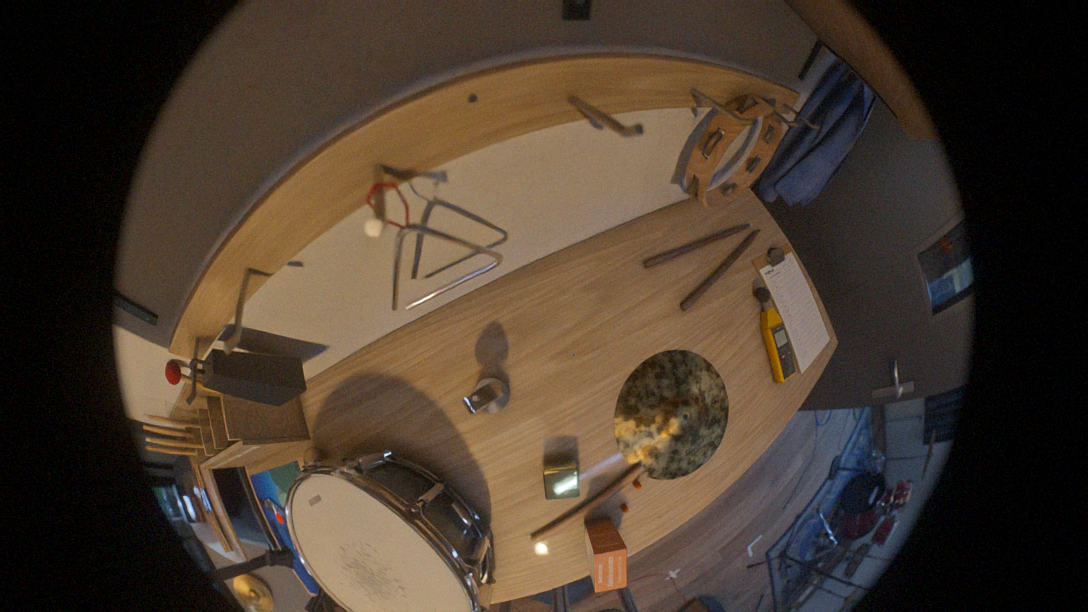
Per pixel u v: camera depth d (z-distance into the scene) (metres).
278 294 0.210
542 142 0.249
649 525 0.344
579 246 0.515
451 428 0.408
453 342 0.455
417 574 0.197
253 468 0.321
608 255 0.509
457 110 0.154
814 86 0.219
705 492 0.358
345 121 0.123
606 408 0.419
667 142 0.329
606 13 0.119
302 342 0.315
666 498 0.361
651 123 0.278
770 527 0.897
